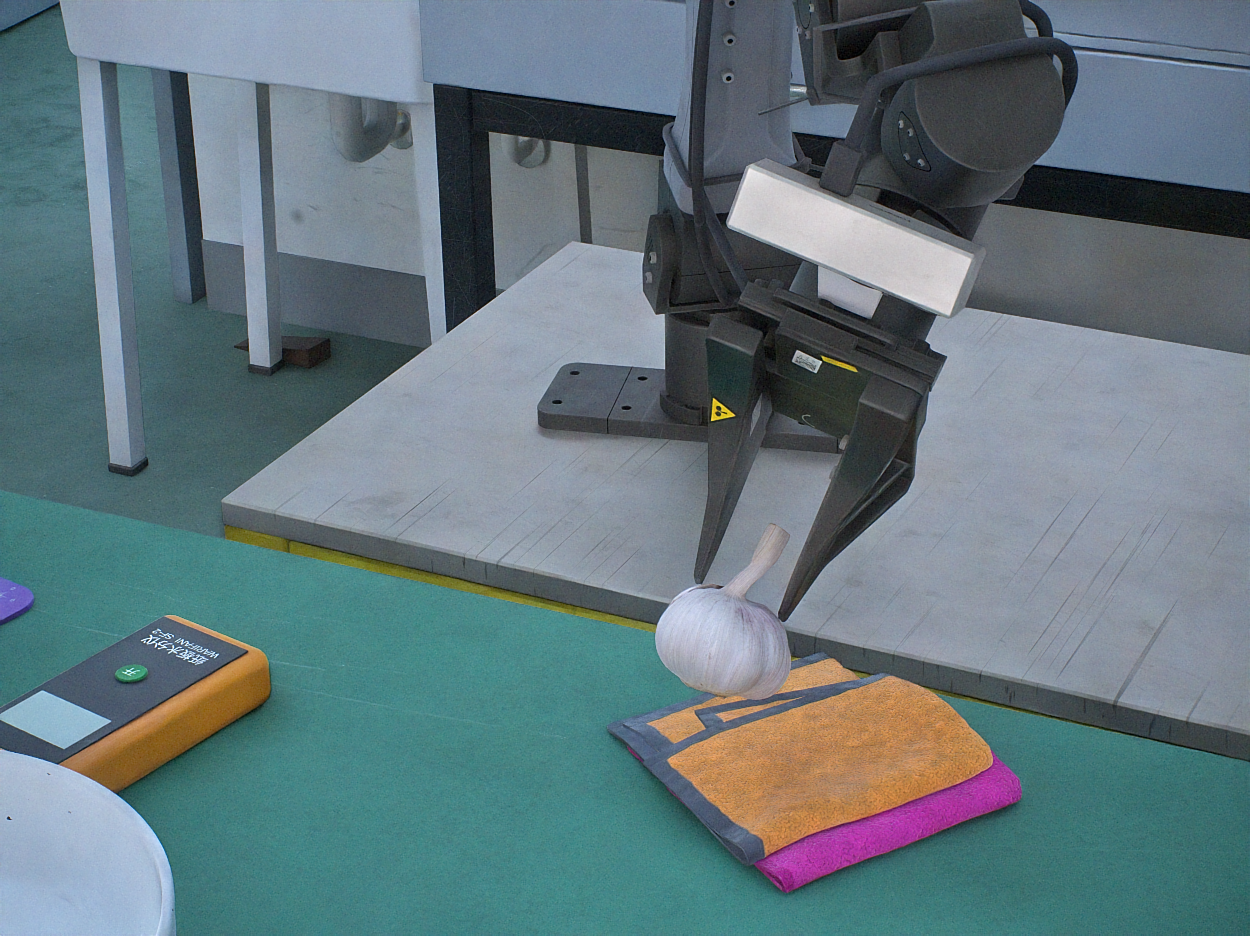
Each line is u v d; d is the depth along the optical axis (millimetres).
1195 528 1389
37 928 1013
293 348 3481
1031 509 1412
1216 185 2307
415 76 2785
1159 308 3066
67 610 1250
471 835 1079
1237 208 2324
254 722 1158
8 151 4245
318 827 1086
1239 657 1273
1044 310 3129
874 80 965
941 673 1277
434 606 1246
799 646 1308
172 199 3616
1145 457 1463
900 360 1012
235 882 1053
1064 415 1513
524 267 3417
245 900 1042
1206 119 2286
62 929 1010
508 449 1488
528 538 1394
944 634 1298
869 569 1357
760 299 1023
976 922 1020
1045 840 1067
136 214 3987
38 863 1027
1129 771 1110
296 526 1425
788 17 1349
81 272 3789
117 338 3131
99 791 999
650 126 2540
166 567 1285
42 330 3608
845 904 1032
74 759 1086
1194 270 3028
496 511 1422
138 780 1120
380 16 2768
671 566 1364
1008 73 993
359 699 1174
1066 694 1250
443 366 1589
